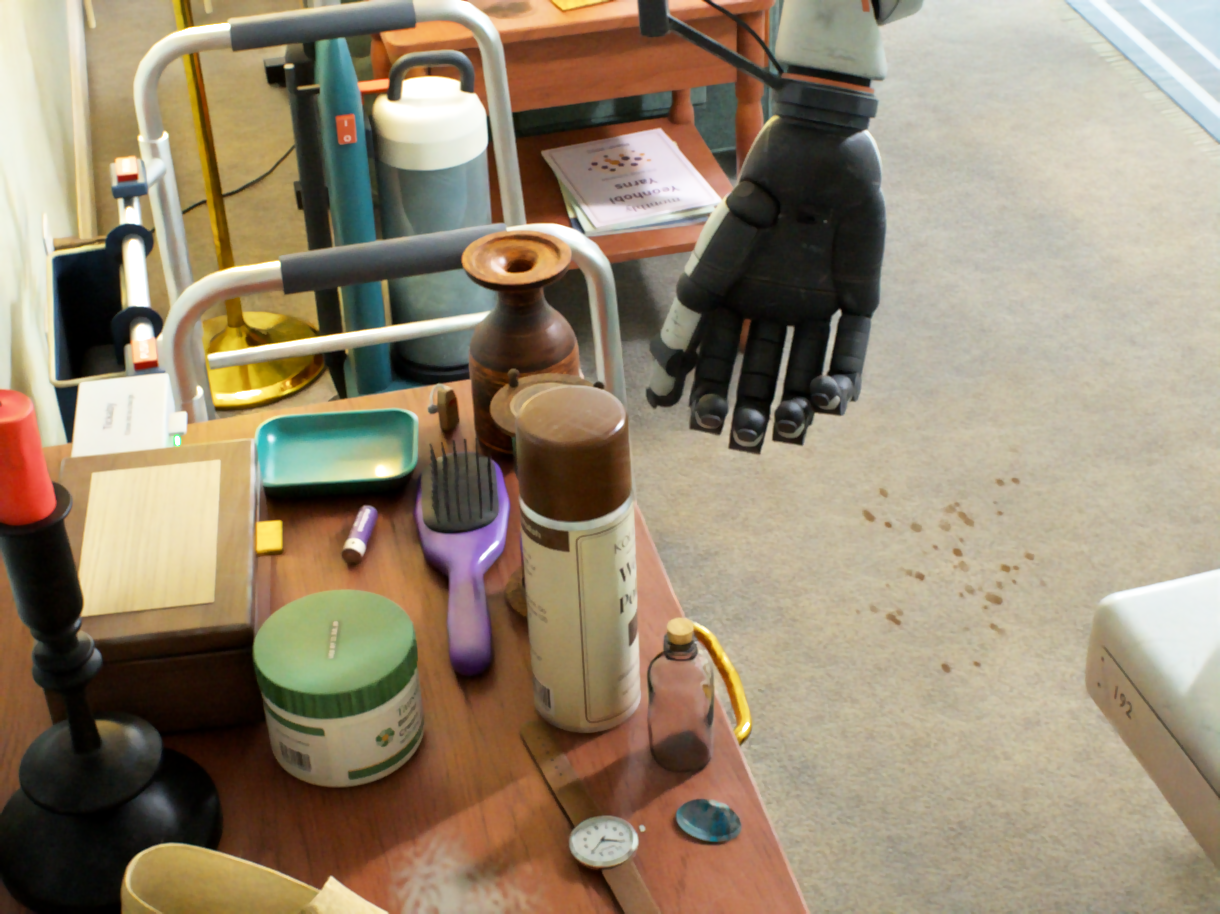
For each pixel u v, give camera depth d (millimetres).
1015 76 3921
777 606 2655
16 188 2364
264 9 4319
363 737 1180
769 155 1233
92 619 1205
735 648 2590
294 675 1168
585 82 2822
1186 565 2693
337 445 1483
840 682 2531
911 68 3967
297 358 3140
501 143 2300
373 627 1200
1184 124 3724
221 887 1085
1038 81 3900
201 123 2921
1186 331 3159
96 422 1411
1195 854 2277
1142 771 2386
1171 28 4061
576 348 1447
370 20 2173
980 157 3654
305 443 1486
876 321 3216
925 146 3697
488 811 1183
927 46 4047
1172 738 1113
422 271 1758
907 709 2486
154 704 1222
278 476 1454
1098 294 3258
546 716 1240
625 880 1128
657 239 3015
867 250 1260
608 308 1829
